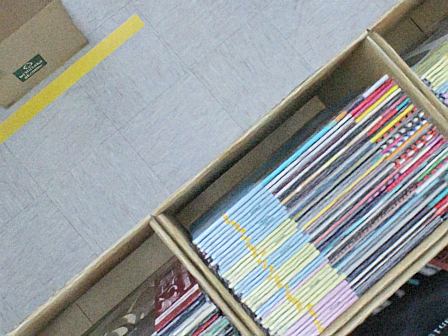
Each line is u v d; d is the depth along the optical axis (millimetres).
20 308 1693
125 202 1727
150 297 810
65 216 1722
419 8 1009
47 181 1733
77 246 1713
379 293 650
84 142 1746
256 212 656
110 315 909
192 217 968
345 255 651
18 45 1477
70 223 1720
